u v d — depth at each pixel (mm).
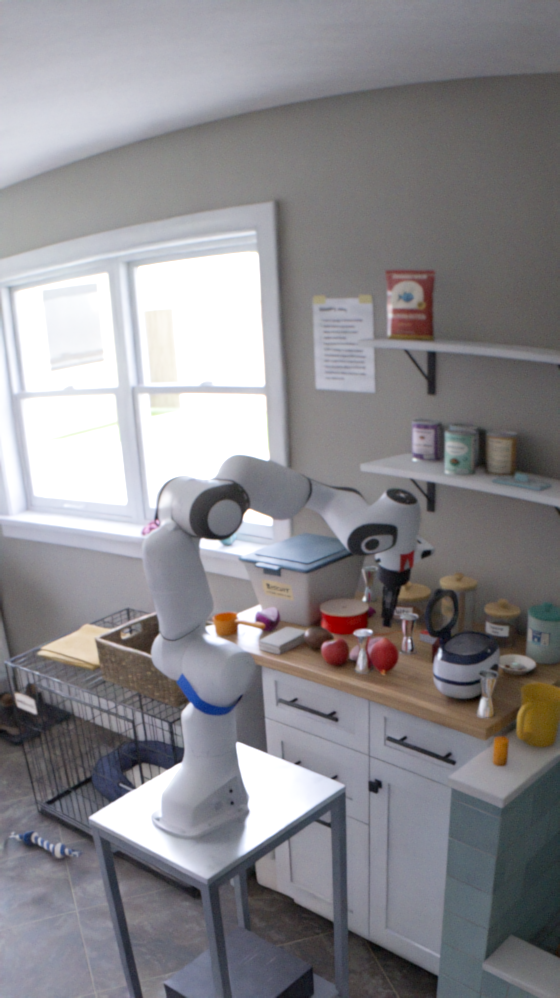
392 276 1776
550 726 1889
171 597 1569
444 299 1840
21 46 974
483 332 1840
